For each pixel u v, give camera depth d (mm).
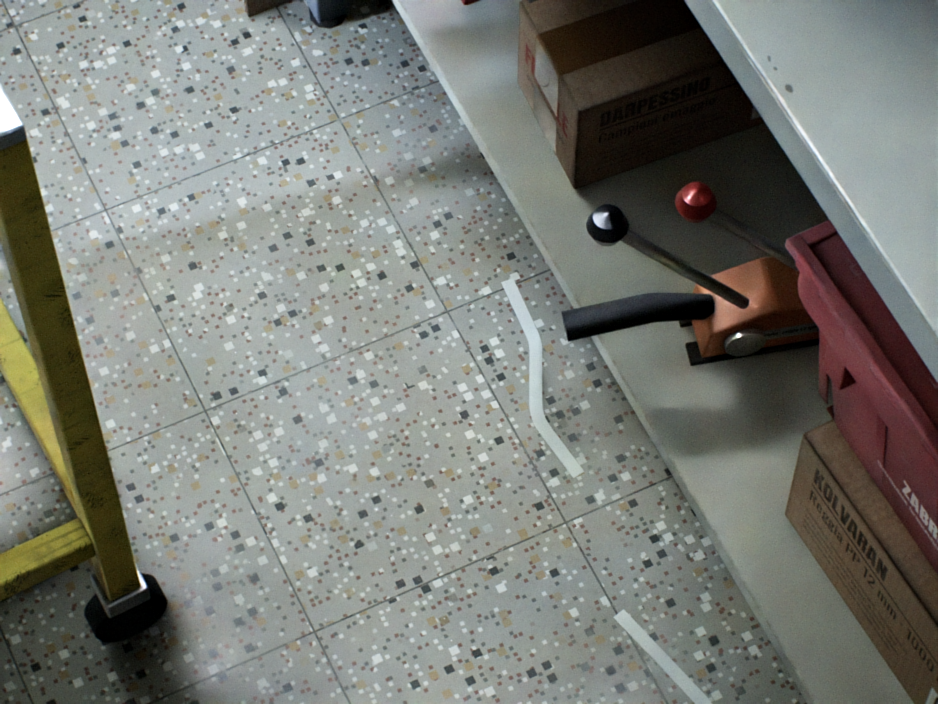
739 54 1529
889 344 1822
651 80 2228
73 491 2094
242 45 2645
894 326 1828
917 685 2040
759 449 2183
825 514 2061
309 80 2623
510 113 2357
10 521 2371
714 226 2296
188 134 2589
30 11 2667
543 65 2264
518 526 2369
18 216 1723
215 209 2544
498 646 2309
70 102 2609
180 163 2571
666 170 2326
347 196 2552
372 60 2636
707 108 2289
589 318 2172
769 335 2206
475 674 2295
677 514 2376
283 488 2388
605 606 2329
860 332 1821
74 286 2499
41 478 2393
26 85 2619
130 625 2290
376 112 2603
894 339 1824
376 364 2455
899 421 1808
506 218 2539
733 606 2329
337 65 2633
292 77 2625
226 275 2505
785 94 1505
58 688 2288
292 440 2414
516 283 2501
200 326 2476
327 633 2315
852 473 2013
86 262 2513
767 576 2123
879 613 2047
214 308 2486
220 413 2428
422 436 2416
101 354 2460
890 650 2061
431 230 2532
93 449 2012
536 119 2349
